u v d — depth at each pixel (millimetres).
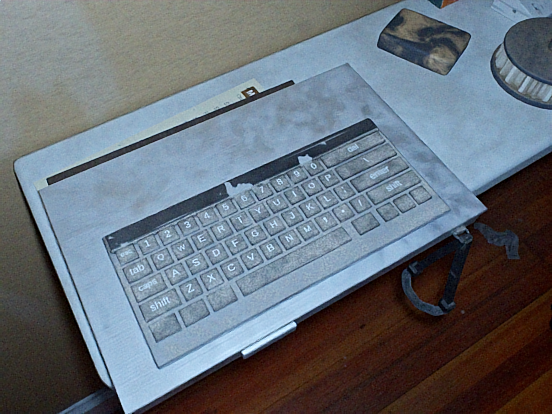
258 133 484
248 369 1421
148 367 362
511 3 624
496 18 640
